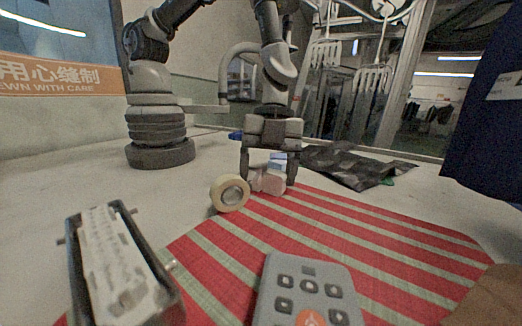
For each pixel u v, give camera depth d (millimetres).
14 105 364
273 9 206
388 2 669
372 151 562
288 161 265
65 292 107
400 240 176
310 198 261
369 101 1669
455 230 188
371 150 562
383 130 1041
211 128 924
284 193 274
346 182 306
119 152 462
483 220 207
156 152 333
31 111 395
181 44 1587
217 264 145
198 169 362
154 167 344
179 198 249
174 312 71
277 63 223
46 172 308
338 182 324
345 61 8009
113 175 313
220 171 356
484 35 1728
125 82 1244
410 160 499
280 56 220
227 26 2070
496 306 101
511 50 143
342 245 170
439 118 4621
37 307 95
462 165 198
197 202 241
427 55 6287
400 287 124
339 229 194
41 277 114
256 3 206
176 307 71
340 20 947
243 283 130
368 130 2485
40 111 413
